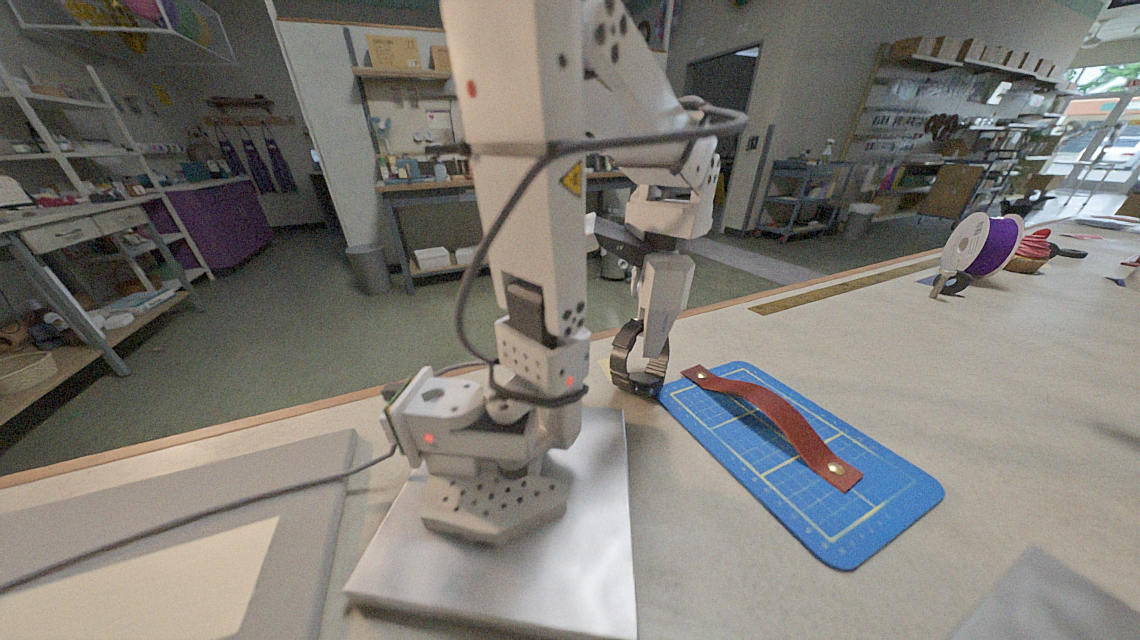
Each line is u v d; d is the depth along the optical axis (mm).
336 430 286
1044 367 339
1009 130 4968
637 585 180
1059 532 195
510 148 122
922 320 436
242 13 4056
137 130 3186
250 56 4259
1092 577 173
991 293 507
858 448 252
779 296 514
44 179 2276
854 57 3596
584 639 153
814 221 4129
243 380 1802
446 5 117
